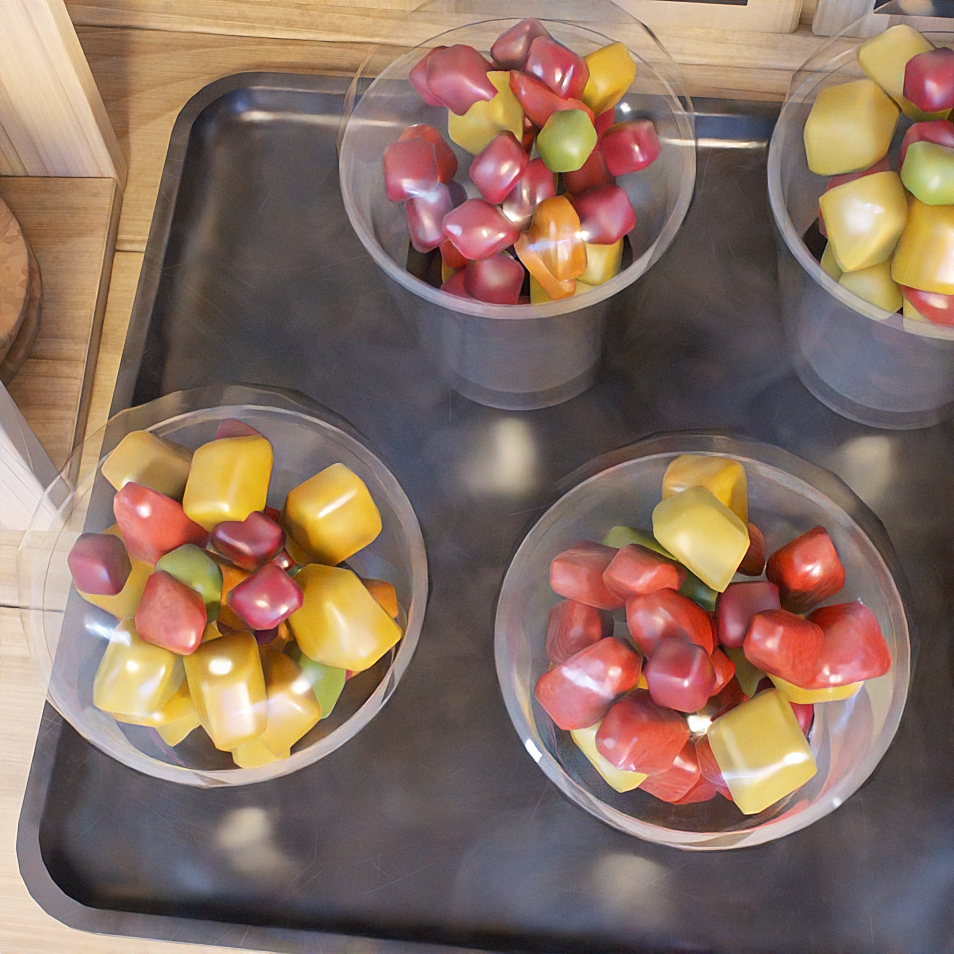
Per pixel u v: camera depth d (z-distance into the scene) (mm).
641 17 532
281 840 424
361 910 415
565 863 418
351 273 496
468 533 458
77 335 483
